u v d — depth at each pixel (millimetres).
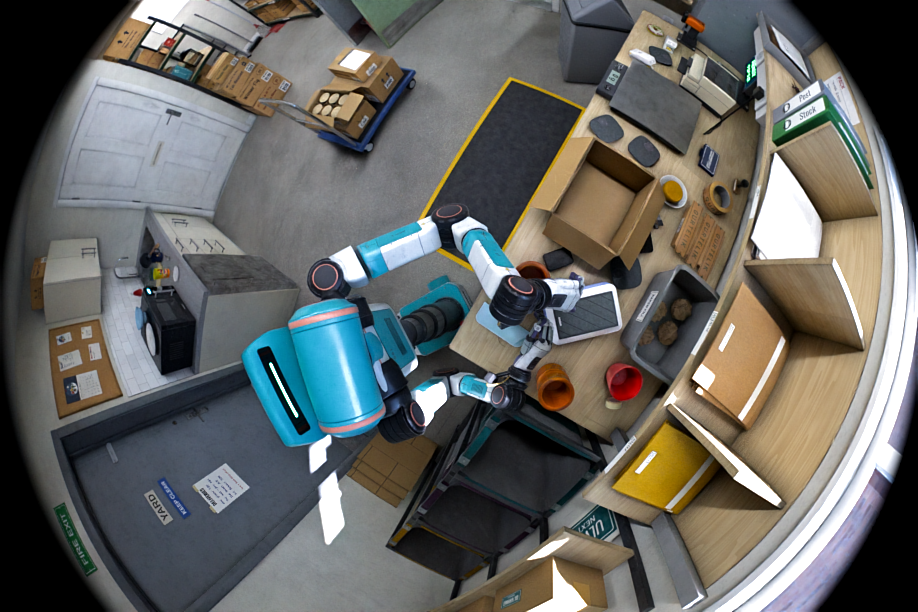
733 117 559
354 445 1920
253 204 2089
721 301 362
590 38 946
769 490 179
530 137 1567
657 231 732
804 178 218
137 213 1291
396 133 1741
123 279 1260
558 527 830
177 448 945
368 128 1607
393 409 626
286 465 1411
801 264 188
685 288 704
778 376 311
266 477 1243
